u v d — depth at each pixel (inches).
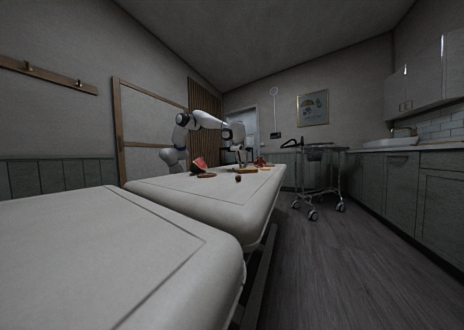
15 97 25.36
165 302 2.55
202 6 43.73
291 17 48.32
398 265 25.01
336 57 65.07
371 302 18.97
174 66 63.80
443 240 22.25
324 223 43.22
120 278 3.02
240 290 4.08
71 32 32.30
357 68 60.81
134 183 17.03
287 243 34.25
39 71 27.69
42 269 3.21
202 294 2.93
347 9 45.27
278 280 23.75
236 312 17.20
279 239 36.16
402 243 31.09
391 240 32.48
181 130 31.73
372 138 59.89
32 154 27.26
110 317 2.24
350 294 20.38
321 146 45.47
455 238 20.49
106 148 39.49
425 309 17.46
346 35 55.98
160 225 5.61
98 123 37.70
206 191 11.48
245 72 82.34
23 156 26.02
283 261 28.24
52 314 2.26
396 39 51.47
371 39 57.00
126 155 43.66
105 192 11.79
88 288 2.75
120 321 2.18
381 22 49.79
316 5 44.10
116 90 40.63
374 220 42.93
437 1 35.80
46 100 28.96
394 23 50.06
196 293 2.89
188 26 50.66
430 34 38.39
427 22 39.01
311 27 52.41
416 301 18.55
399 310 17.64
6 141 24.50
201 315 2.63
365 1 42.59
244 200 8.95
